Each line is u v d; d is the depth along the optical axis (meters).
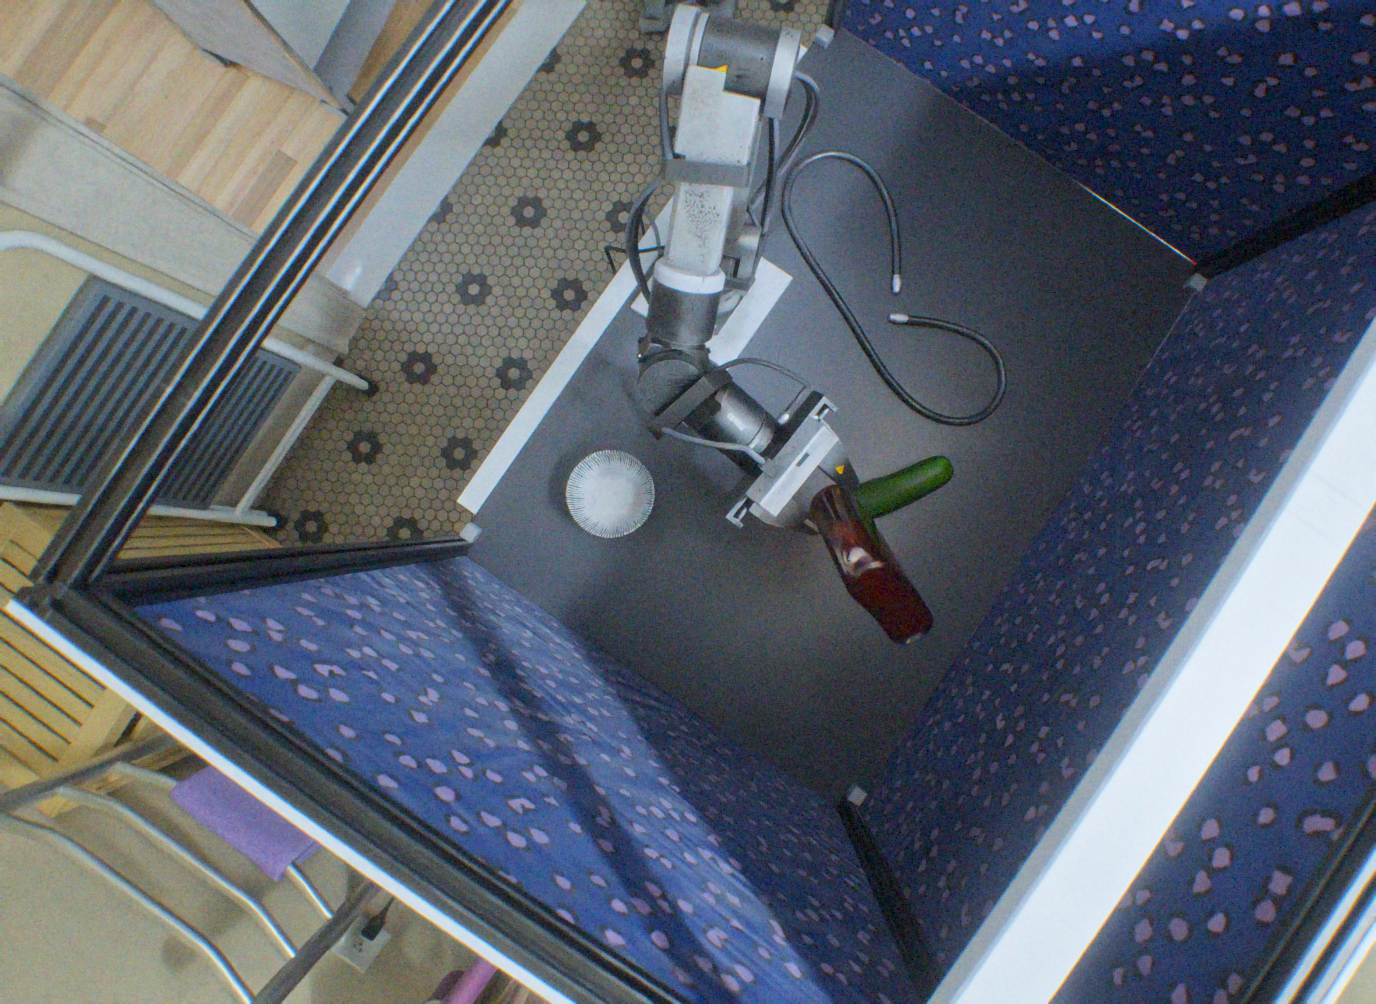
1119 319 0.967
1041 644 0.776
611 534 0.920
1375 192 0.691
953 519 0.959
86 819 1.173
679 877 0.506
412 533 1.722
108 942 1.013
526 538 0.960
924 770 0.836
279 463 1.729
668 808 0.608
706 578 0.957
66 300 1.041
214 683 0.345
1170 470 0.752
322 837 0.330
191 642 0.397
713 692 0.952
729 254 0.792
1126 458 0.861
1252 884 0.394
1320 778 0.396
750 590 0.957
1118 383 0.964
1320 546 0.318
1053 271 0.970
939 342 0.967
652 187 0.594
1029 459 0.961
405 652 0.567
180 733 0.332
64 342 1.027
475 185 1.751
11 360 1.018
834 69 0.980
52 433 1.088
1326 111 0.669
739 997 0.412
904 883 0.721
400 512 1.725
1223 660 0.316
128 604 0.385
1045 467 0.961
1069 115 0.877
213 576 0.445
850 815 0.887
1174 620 0.600
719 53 0.530
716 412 0.662
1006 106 0.929
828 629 0.955
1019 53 0.838
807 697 0.952
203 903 1.170
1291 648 0.471
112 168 0.969
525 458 0.963
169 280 1.186
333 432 1.731
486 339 1.737
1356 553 0.468
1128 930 0.449
